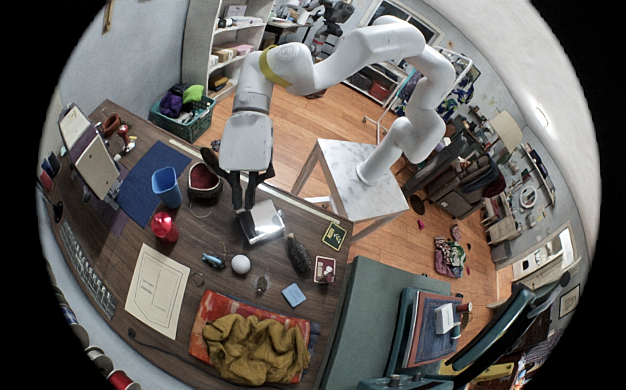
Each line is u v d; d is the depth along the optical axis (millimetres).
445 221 2155
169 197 325
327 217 548
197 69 1125
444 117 1255
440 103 1114
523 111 1872
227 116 1617
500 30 613
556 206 1142
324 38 1819
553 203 1190
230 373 171
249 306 307
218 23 919
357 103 2845
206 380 186
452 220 2259
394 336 372
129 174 340
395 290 455
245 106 284
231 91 1805
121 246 250
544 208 1484
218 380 200
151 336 184
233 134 300
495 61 1501
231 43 1494
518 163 2448
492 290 1936
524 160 2255
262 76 286
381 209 737
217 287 335
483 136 3120
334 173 737
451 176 1808
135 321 179
